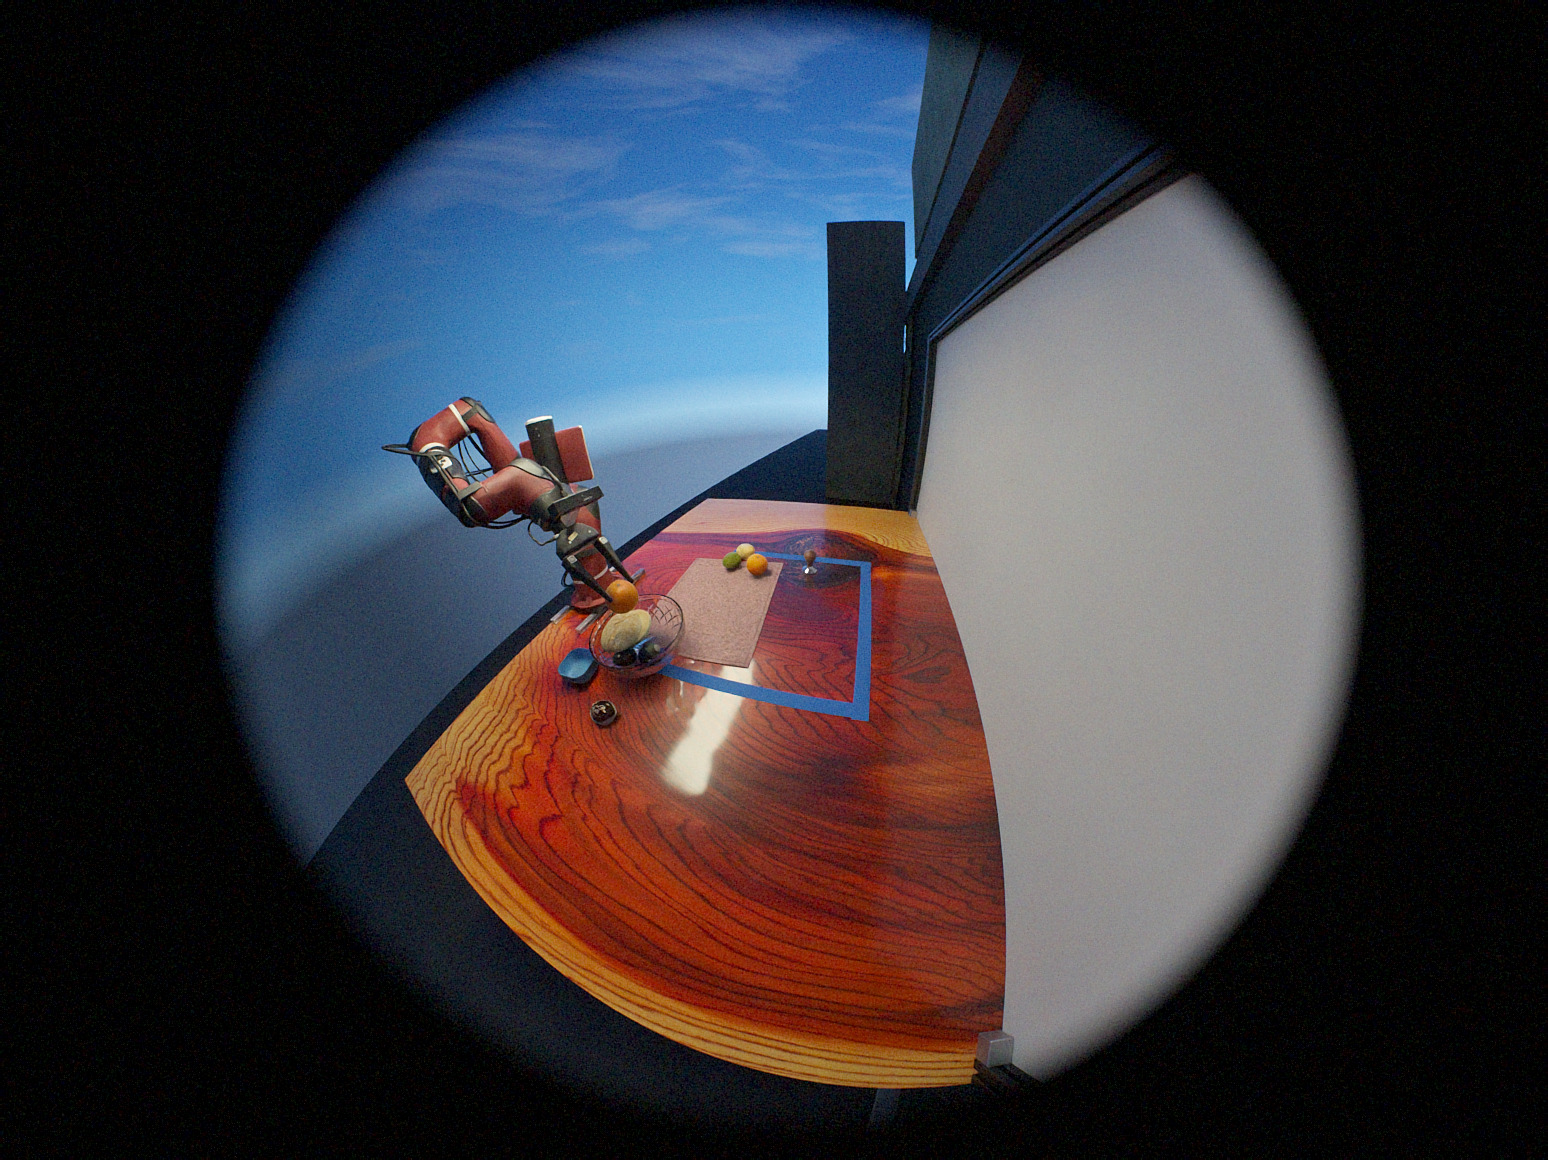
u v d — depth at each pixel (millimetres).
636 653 626
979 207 573
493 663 1593
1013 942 141
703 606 858
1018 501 471
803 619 808
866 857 314
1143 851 80
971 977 123
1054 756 261
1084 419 263
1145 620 172
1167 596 147
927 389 1111
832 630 767
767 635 757
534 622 2039
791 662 677
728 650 707
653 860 301
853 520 1411
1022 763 324
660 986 135
